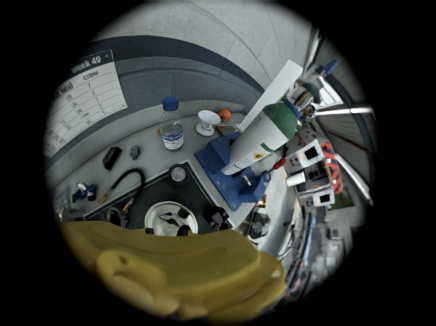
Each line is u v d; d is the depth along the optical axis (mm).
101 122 90
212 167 233
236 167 203
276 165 206
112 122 121
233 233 60
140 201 147
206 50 116
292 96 56
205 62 164
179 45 72
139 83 114
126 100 124
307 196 1522
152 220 94
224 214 164
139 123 215
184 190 212
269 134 100
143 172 188
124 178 151
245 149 151
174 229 86
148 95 172
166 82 174
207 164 252
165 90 200
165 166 224
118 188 128
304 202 1612
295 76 95
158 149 240
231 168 217
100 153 123
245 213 231
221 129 375
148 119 233
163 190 190
